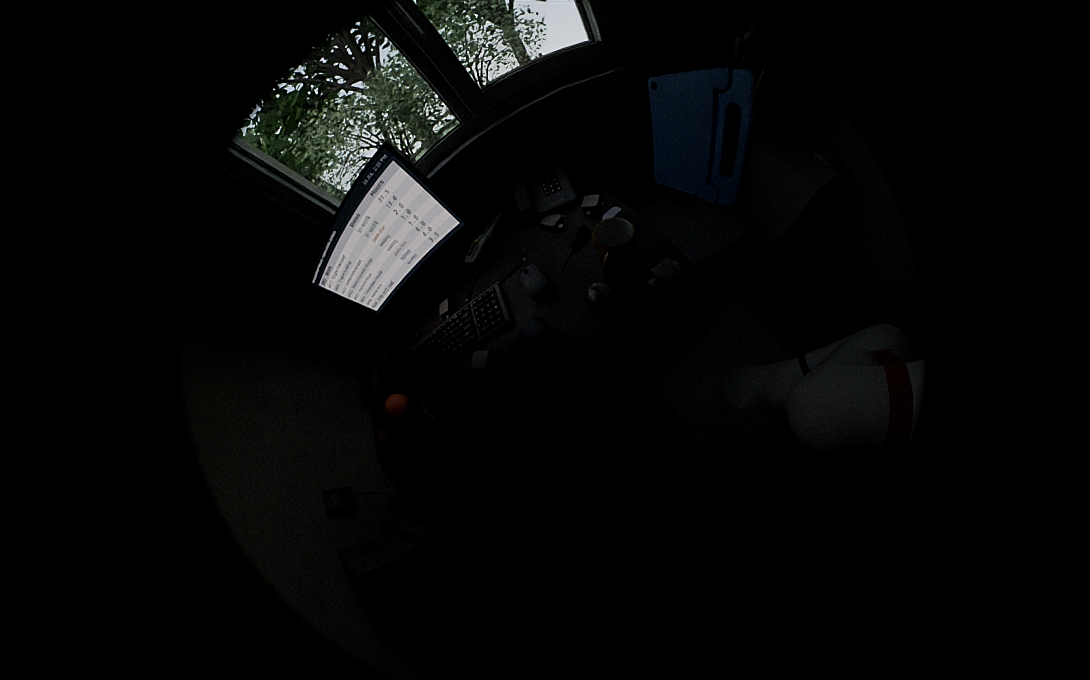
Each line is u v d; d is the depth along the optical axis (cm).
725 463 34.5
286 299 39.5
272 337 36.5
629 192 77.1
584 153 54.6
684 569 54.0
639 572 63.2
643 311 35.3
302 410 41.4
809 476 39.6
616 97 35.8
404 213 36.0
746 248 67.8
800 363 17.5
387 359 69.4
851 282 31.3
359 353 79.9
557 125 42.7
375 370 75.0
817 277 52.8
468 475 43.5
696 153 20.7
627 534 74.9
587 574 72.9
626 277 38.2
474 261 52.5
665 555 62.1
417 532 37.3
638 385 96.2
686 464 75.5
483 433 73.2
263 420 24.4
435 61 15.3
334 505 33.1
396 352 69.3
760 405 26.0
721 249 45.7
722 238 45.9
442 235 46.2
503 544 52.8
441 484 39.1
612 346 36.2
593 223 44.9
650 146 55.7
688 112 15.8
